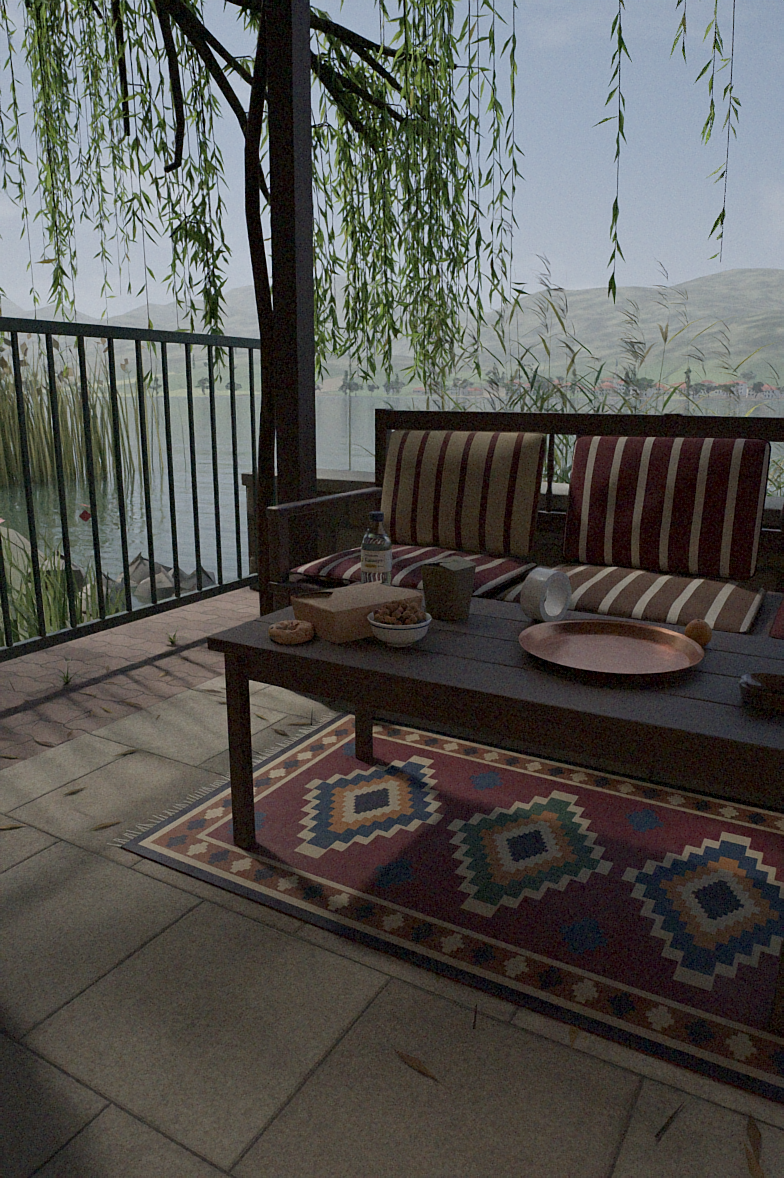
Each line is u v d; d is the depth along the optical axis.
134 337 2.694
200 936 1.373
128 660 2.807
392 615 1.458
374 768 1.991
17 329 2.316
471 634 1.563
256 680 1.538
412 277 5.651
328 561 2.533
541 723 1.253
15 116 7.013
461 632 1.574
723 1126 1.006
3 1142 0.978
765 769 1.095
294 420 2.673
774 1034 1.148
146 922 1.408
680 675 1.331
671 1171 0.946
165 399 2.867
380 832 1.698
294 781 1.922
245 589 3.837
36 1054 1.116
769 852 1.618
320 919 1.412
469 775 1.955
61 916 1.421
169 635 2.975
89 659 2.815
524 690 1.263
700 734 1.102
